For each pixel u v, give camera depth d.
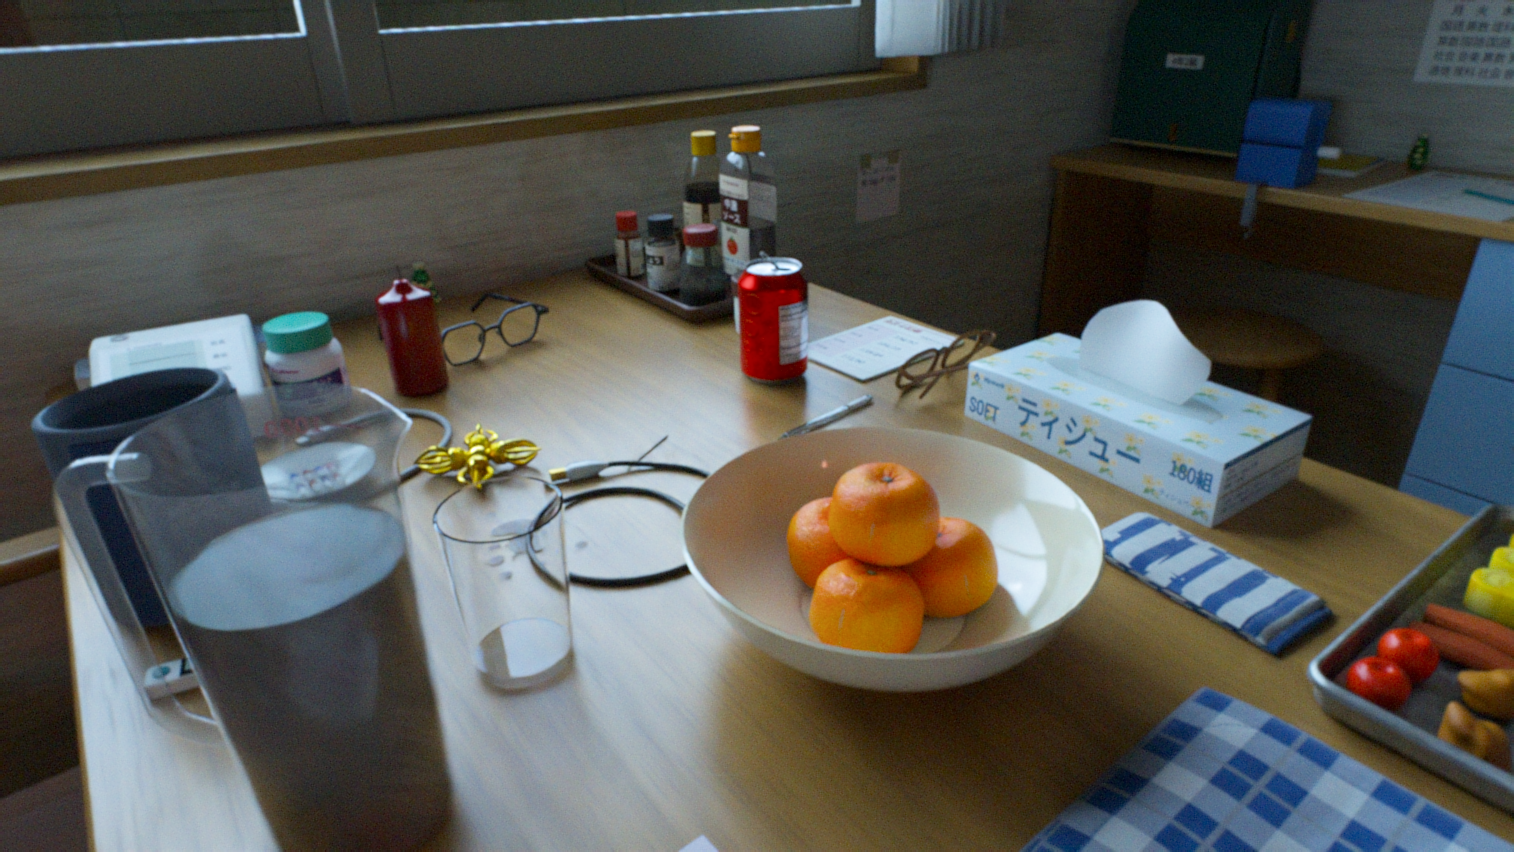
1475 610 0.530
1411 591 0.529
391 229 1.087
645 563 0.606
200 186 0.956
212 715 0.490
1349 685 0.465
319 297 1.065
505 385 0.881
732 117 1.322
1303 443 0.668
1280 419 0.657
